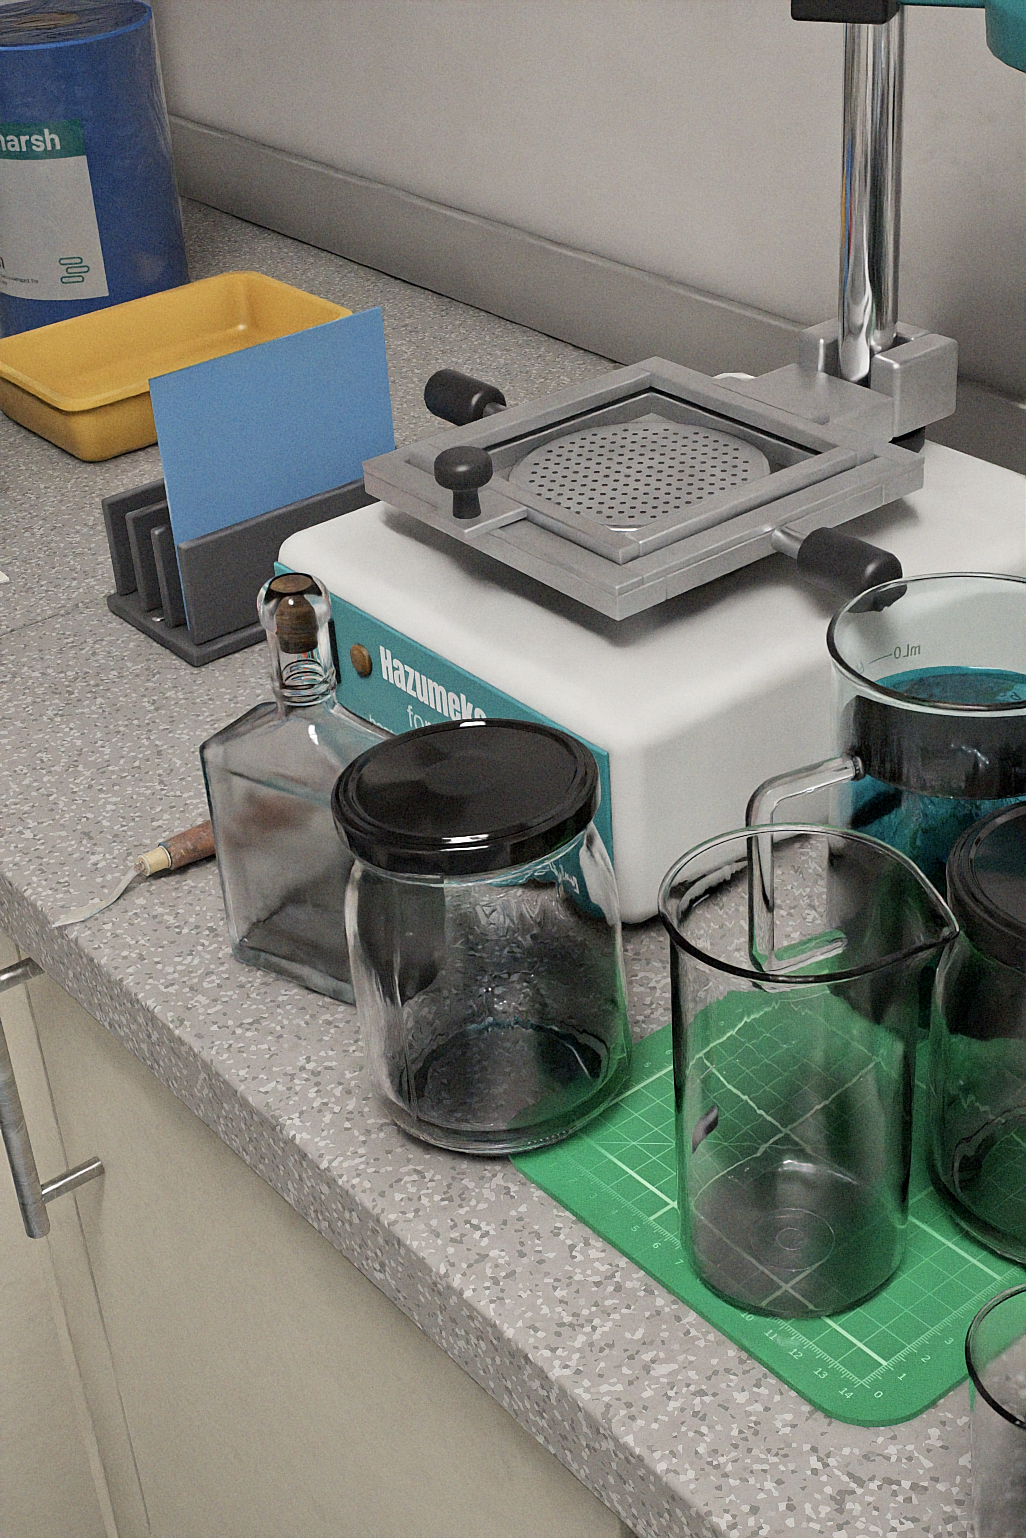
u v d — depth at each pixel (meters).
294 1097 0.741
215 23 1.557
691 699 0.766
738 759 0.788
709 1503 0.584
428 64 1.370
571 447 0.886
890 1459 0.593
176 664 1.015
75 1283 1.182
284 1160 0.738
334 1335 0.882
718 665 0.780
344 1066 0.753
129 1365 1.156
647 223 1.257
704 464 0.863
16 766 0.944
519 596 0.837
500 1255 0.670
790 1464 0.594
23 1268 1.277
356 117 1.457
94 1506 1.396
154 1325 1.089
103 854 0.879
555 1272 0.662
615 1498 0.625
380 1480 0.903
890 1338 0.627
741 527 0.799
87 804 0.913
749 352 1.208
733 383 0.906
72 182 1.298
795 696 0.794
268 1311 0.937
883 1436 0.600
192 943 0.822
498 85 1.320
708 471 0.857
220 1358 1.020
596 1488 0.633
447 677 0.820
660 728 0.756
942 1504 0.579
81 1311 1.195
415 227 1.427
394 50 1.393
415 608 0.837
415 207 1.418
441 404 0.939
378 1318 0.835
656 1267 0.657
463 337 1.364
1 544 1.142
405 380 1.307
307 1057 0.759
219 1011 0.785
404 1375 0.835
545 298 1.341
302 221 1.538
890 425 0.901
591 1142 0.707
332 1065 0.754
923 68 1.049
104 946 0.824
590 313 1.311
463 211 1.390
